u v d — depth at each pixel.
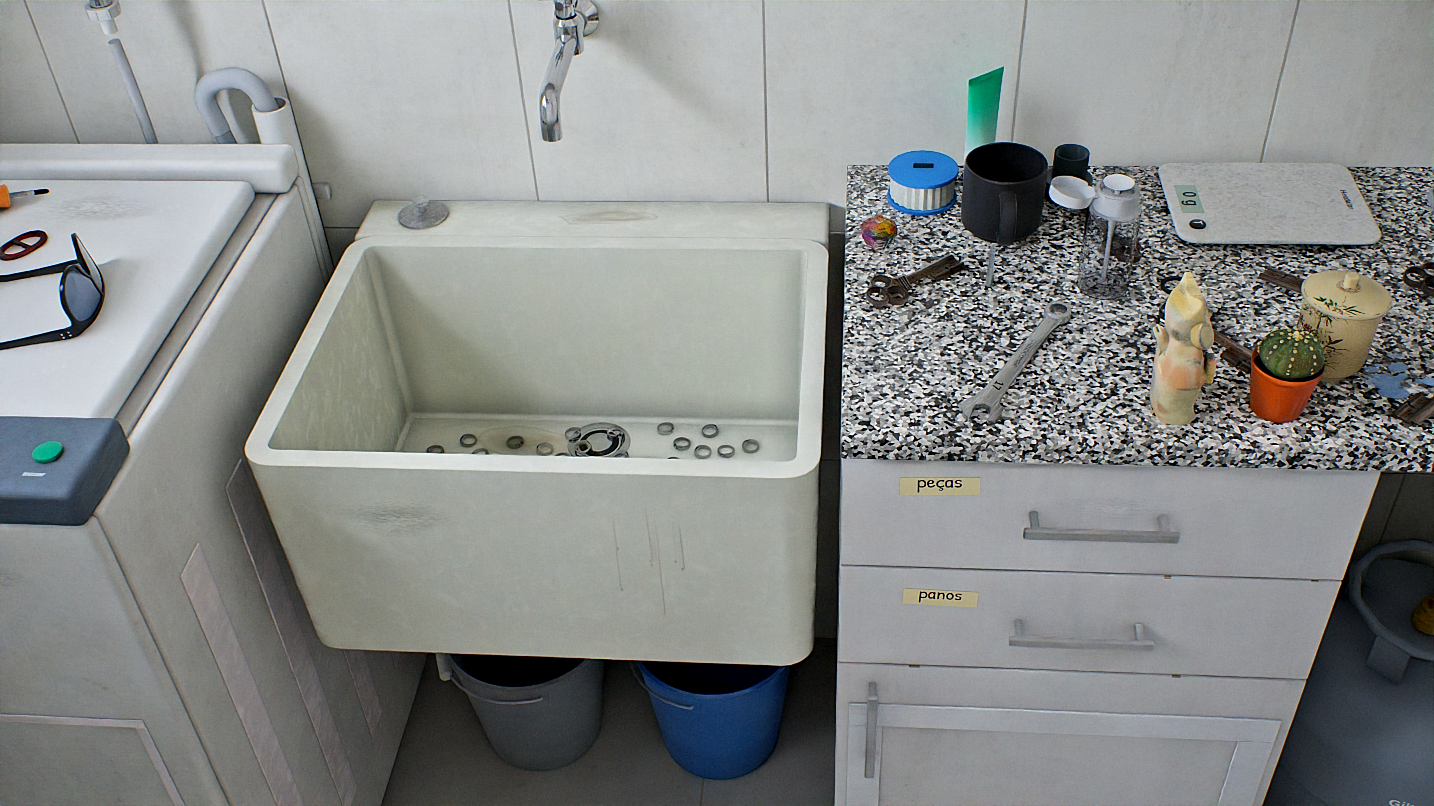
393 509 1.452
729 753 2.050
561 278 1.741
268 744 1.643
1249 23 1.575
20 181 1.677
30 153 1.699
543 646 1.581
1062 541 1.431
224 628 1.520
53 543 1.266
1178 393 1.304
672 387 1.834
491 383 1.857
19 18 1.705
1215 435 1.317
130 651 1.359
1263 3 1.558
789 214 1.744
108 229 1.583
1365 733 1.720
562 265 1.728
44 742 1.473
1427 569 1.876
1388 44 1.576
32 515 1.238
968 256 1.566
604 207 1.778
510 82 1.703
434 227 1.760
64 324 1.442
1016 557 1.452
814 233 1.708
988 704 1.609
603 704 2.229
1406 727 1.698
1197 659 1.529
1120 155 1.695
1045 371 1.402
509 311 1.780
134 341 1.413
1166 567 1.442
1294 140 1.662
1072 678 1.567
